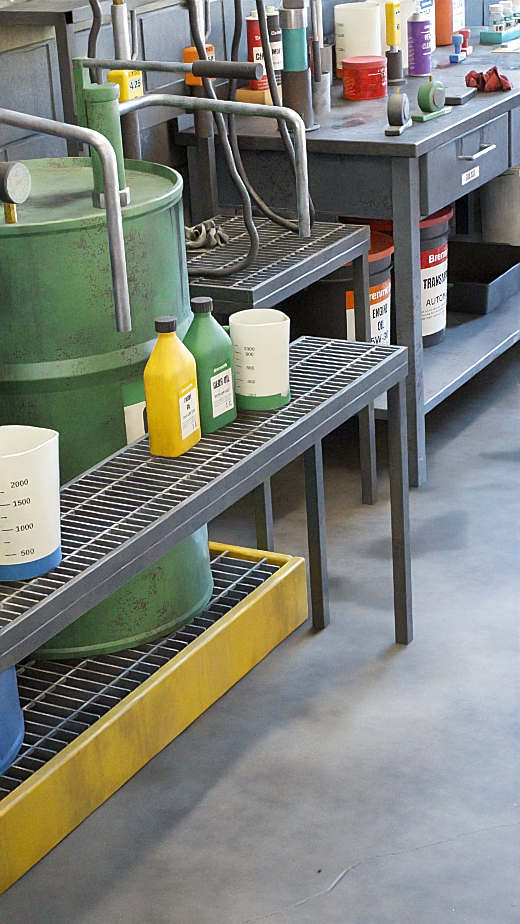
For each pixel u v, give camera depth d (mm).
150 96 3423
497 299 5347
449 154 4463
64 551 2762
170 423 3058
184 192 4701
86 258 3237
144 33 4437
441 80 5040
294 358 3563
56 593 2605
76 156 3916
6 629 2505
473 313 5310
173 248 3396
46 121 2806
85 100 3285
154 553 2826
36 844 3111
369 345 3612
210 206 4446
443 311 5056
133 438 3397
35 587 2635
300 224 3372
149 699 3385
